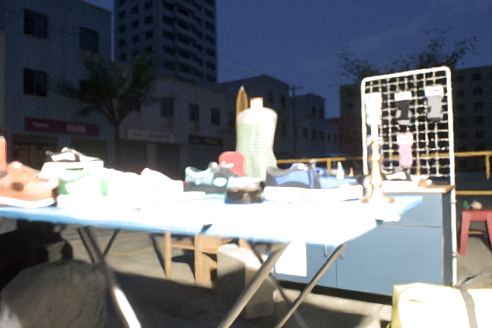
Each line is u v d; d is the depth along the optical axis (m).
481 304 1.454
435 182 2.359
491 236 3.475
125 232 5.581
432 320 1.474
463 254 3.564
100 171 0.972
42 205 1.057
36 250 1.620
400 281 2.103
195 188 1.326
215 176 1.304
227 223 0.627
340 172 2.806
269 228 0.577
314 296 2.521
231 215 0.708
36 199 1.058
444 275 2.045
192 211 0.846
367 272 2.200
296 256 2.439
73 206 0.972
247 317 2.144
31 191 1.069
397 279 2.111
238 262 2.224
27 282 1.389
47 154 1.874
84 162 1.863
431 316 1.473
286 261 2.477
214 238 3.020
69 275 1.498
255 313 2.196
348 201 1.030
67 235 5.397
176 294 2.628
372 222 0.673
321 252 2.350
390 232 2.134
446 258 2.145
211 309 2.321
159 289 2.752
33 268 1.449
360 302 2.383
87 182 0.962
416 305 1.511
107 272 0.892
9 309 1.342
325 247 2.298
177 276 3.094
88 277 1.558
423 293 1.511
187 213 0.805
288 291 2.639
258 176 2.982
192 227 0.658
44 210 0.956
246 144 3.072
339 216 0.668
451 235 2.426
